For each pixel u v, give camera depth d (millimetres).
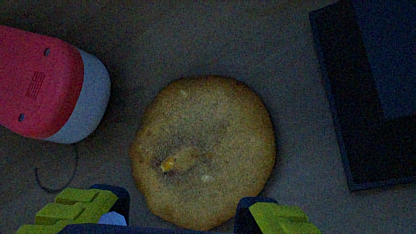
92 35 271
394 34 128
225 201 177
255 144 175
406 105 121
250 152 175
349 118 154
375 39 131
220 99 190
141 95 235
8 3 339
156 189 197
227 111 185
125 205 108
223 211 178
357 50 139
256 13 207
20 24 321
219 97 190
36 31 307
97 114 216
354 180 157
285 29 197
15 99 211
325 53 175
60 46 202
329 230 164
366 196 160
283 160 181
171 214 191
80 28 280
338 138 165
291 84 188
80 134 216
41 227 85
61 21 293
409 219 150
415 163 141
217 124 186
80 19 282
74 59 201
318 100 179
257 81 198
